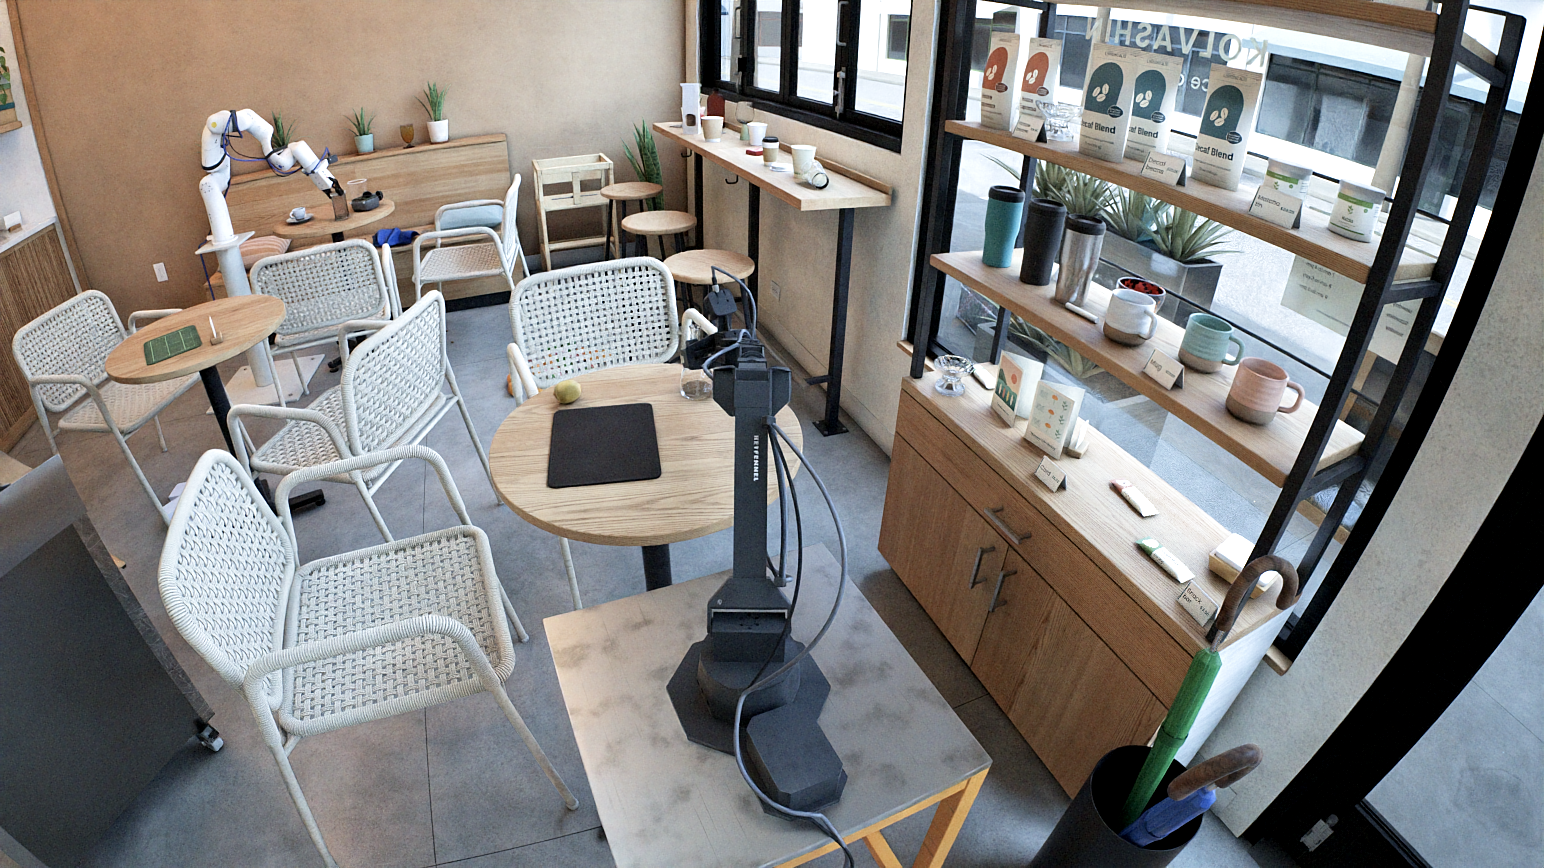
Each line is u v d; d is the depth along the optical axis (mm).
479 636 1263
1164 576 1136
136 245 3234
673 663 944
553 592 1972
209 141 2363
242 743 1424
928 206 2108
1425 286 724
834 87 2543
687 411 1400
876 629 1006
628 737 837
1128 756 1044
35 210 2832
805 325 3125
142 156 3022
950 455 1616
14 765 861
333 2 3093
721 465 1243
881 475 2512
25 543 902
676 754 819
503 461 1236
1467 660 851
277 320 1825
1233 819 1295
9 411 2463
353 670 1171
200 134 3123
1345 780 1087
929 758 817
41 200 2826
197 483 1046
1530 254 652
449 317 3700
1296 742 1138
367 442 1650
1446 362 820
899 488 1876
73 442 2528
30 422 2632
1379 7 563
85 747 1024
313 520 2184
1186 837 926
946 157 1455
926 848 955
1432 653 906
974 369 1773
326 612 1286
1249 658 1135
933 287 1623
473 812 1366
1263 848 1245
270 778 1357
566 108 3928
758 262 3525
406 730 1530
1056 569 1319
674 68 4038
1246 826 1259
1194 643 1005
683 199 4513
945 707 884
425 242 3511
